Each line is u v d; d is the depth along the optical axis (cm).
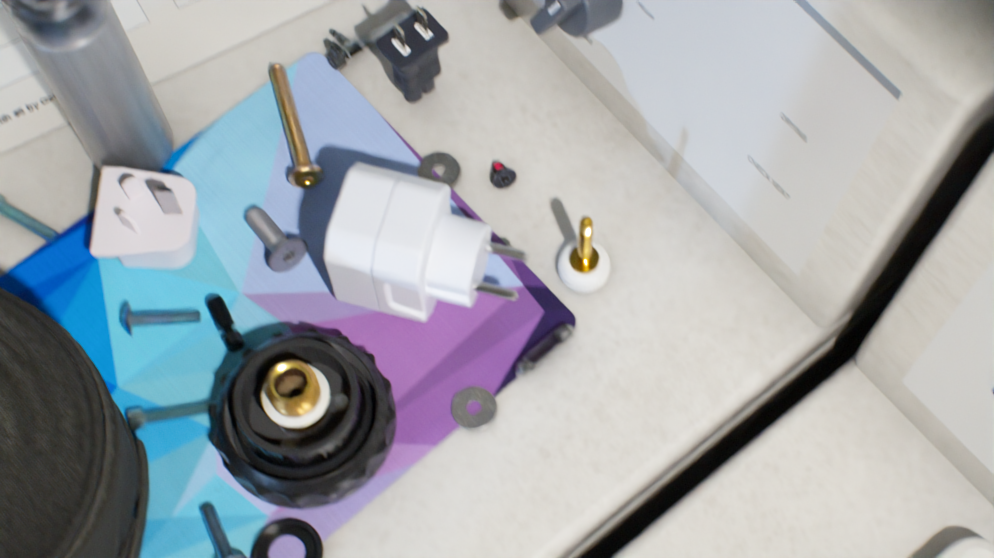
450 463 71.4
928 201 66.9
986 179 61.0
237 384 68.5
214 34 79.3
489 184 76.5
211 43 79.1
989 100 60.8
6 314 63.2
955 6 61.4
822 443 71.8
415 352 73.2
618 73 75.7
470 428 71.7
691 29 69.8
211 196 76.1
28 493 60.9
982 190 61.4
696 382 72.8
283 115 76.9
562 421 72.1
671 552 69.9
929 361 68.9
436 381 72.7
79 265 74.7
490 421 71.8
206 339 73.4
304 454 67.3
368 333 73.5
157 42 79.1
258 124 77.5
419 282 68.8
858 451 71.6
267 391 66.9
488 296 74.2
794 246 72.0
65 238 75.2
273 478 68.5
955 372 67.9
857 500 70.8
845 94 64.4
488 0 80.3
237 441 70.5
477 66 78.9
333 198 76.0
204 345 73.3
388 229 68.5
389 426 70.2
